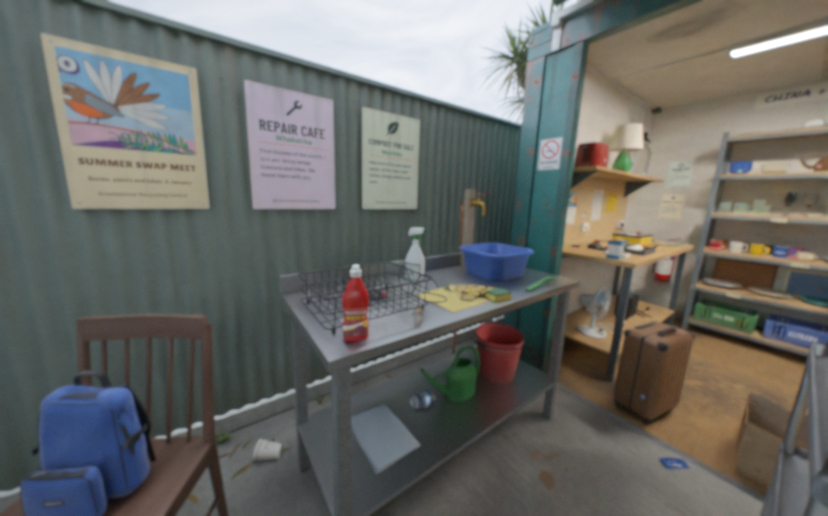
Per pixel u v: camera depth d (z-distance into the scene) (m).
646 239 2.671
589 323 2.507
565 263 2.577
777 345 2.438
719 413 1.772
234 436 1.494
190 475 0.834
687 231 3.104
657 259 2.106
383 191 1.824
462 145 2.179
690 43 1.889
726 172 2.818
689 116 3.021
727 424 1.684
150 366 0.926
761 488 1.307
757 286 2.711
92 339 0.894
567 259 2.587
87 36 1.027
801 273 2.517
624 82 2.533
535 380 1.643
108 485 0.731
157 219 1.215
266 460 1.367
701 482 1.327
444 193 2.155
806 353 2.320
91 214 1.107
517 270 1.531
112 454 0.722
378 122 1.727
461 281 1.462
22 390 1.069
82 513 0.679
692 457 1.455
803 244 2.501
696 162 3.005
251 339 1.512
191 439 0.946
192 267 1.315
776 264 2.621
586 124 2.393
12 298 1.026
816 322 2.478
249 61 1.313
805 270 2.496
